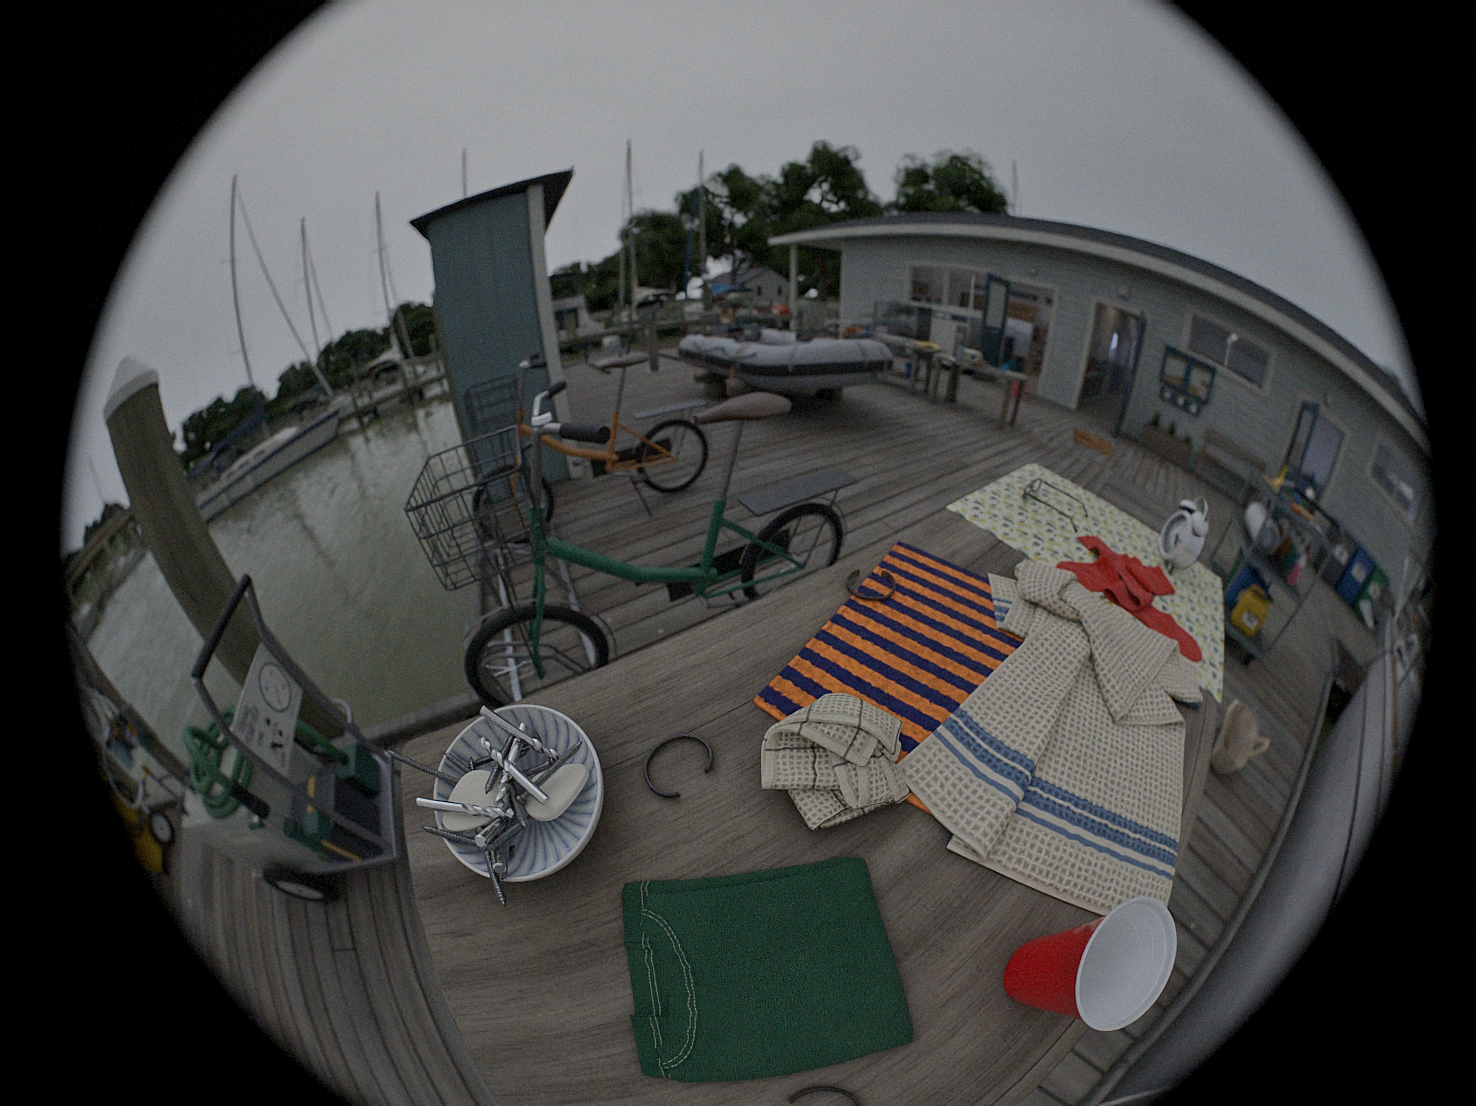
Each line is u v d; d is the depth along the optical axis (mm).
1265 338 1494
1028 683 351
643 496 2503
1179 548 458
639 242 41862
